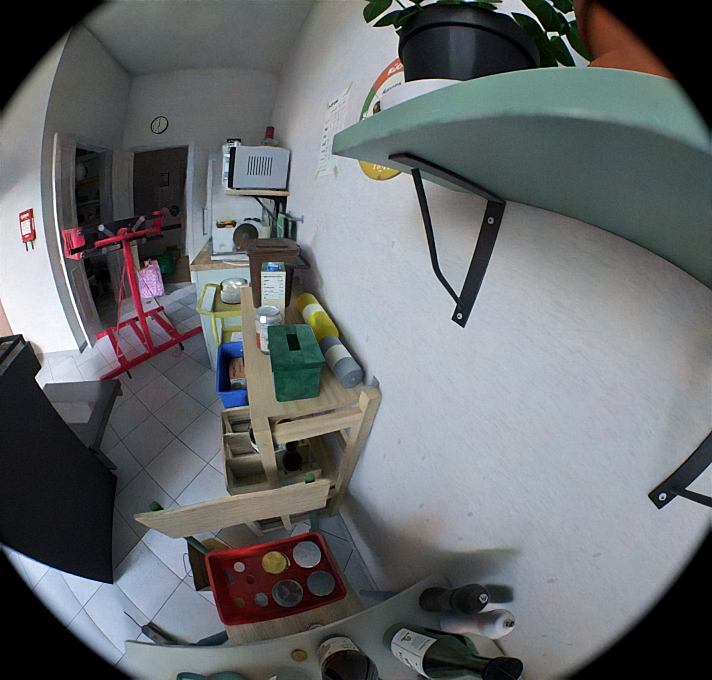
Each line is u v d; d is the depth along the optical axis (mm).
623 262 103
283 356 410
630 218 62
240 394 787
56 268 953
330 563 414
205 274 1212
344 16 375
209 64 1393
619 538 66
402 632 151
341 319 653
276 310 537
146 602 279
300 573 423
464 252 268
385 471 499
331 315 722
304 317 684
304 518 830
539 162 73
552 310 175
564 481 148
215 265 1214
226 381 986
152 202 3362
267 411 416
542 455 179
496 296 235
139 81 1097
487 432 252
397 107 94
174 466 942
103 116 916
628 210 56
